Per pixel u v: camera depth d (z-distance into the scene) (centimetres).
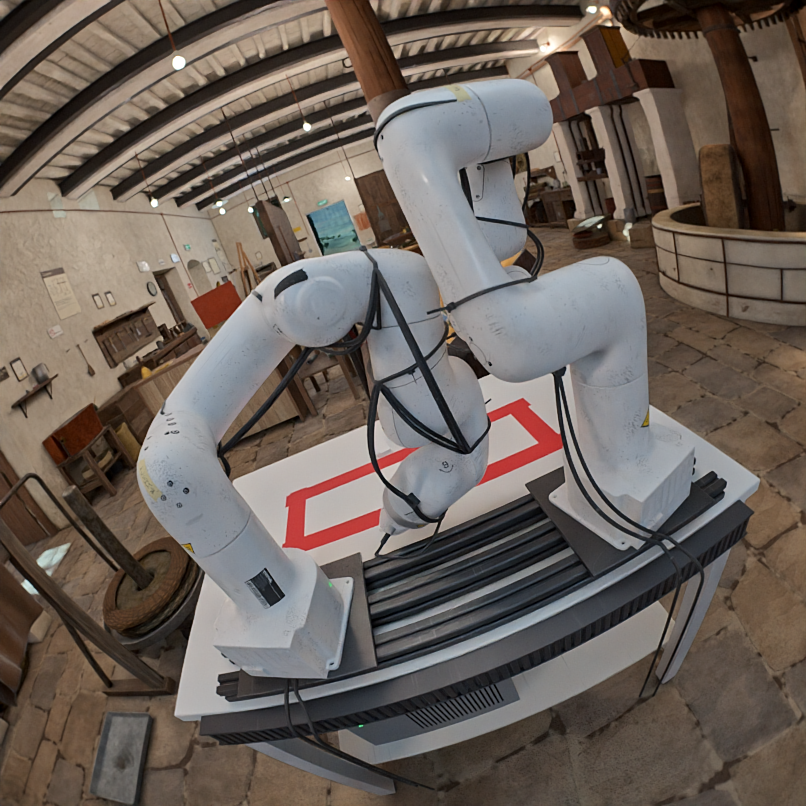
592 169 526.2
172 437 30.0
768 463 110.5
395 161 27.3
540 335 27.7
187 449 29.9
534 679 71.1
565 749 68.4
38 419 284.4
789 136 207.1
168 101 355.1
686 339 208.1
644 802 46.9
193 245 852.9
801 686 46.7
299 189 1053.7
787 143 215.2
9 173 220.1
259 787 76.0
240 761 84.8
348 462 78.8
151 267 616.3
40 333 310.2
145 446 29.4
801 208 214.9
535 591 37.2
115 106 253.9
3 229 251.6
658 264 278.6
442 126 25.8
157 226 673.8
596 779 57.9
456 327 48.7
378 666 35.2
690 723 58.7
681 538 37.4
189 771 81.1
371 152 1039.2
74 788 65.4
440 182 25.9
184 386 38.9
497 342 28.4
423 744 65.3
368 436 36.9
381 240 717.3
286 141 766.5
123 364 466.6
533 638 35.5
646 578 35.7
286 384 39.4
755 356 165.2
